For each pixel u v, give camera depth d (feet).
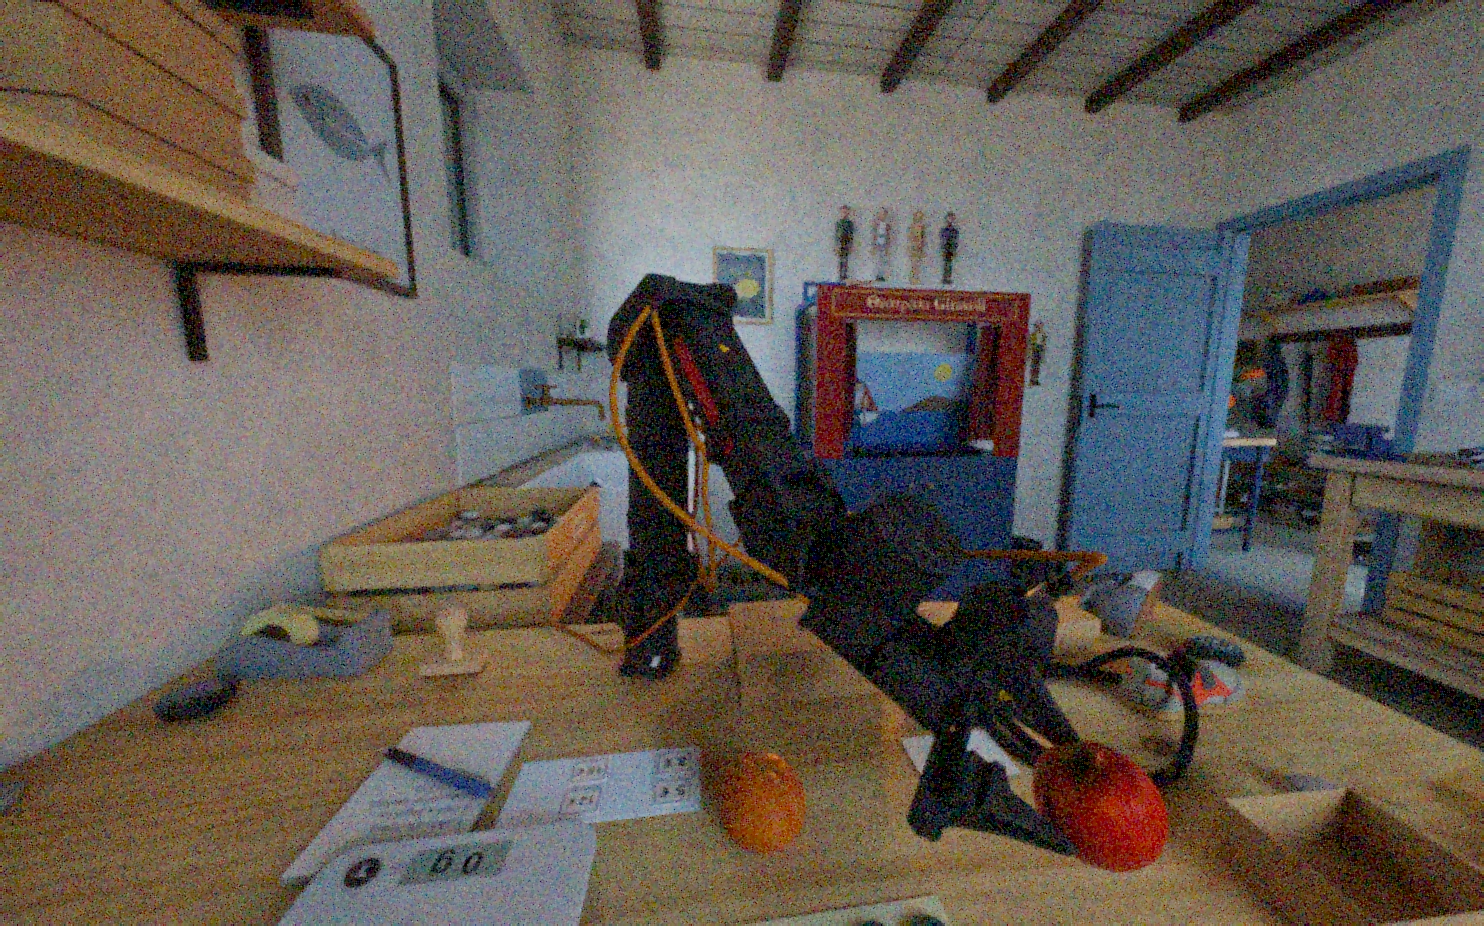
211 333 2.024
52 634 1.515
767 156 8.427
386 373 3.156
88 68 1.163
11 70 1.095
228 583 2.081
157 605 1.809
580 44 7.740
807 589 1.075
